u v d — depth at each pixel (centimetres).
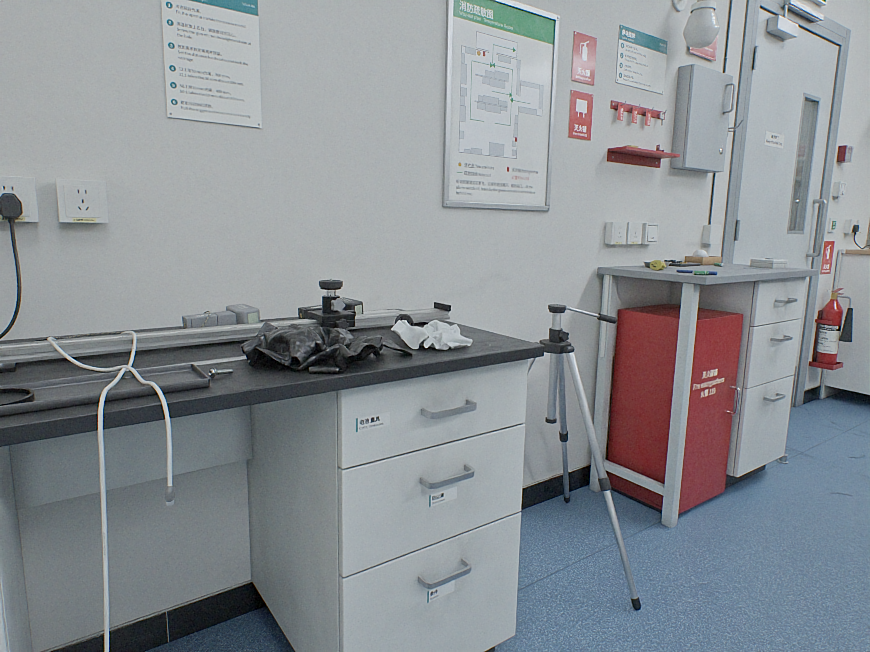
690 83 227.2
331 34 145.2
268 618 151.9
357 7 148.2
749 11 252.8
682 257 252.1
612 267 217.0
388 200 161.8
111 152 121.1
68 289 120.1
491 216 184.7
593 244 216.0
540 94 188.7
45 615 126.4
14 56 109.6
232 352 108.3
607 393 222.6
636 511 213.5
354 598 106.0
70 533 127.0
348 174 153.5
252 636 145.2
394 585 111.1
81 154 118.0
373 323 133.6
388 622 111.6
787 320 231.3
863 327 341.9
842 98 322.7
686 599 163.4
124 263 125.5
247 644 142.4
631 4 209.1
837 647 145.8
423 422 109.5
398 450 107.0
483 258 185.3
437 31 163.1
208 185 133.3
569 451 225.5
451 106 168.9
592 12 198.0
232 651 140.0
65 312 120.4
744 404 218.8
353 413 100.1
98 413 73.4
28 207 111.1
